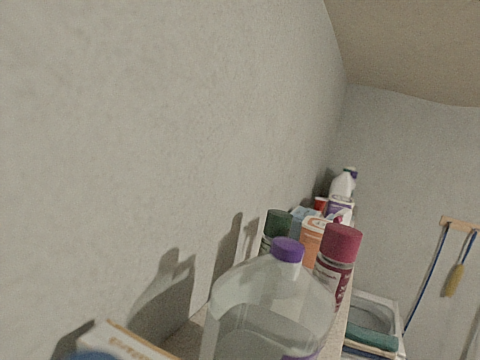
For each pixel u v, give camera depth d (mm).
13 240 187
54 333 239
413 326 1915
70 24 184
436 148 1730
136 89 269
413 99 1755
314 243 813
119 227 298
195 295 523
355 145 1974
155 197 340
